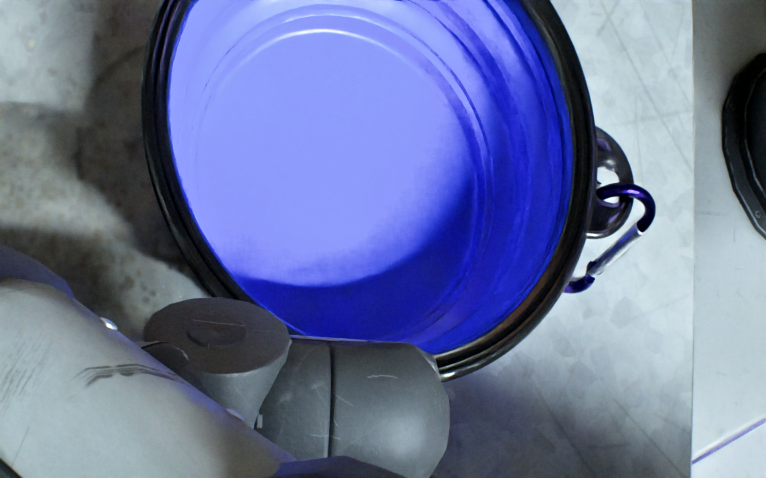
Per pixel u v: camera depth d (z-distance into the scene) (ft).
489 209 1.199
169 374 0.389
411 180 1.212
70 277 1.095
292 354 0.638
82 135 1.136
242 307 0.671
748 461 3.805
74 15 1.168
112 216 1.123
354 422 0.627
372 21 1.221
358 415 0.628
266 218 1.156
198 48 1.088
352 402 0.628
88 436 0.350
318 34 1.228
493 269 1.169
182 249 0.963
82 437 0.350
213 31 1.133
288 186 1.172
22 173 1.108
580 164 1.095
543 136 1.153
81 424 0.353
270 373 0.622
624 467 1.204
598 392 1.219
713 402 3.417
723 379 3.448
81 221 1.113
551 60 1.127
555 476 1.180
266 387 0.623
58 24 1.160
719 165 3.656
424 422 0.637
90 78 1.154
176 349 0.616
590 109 1.111
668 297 1.275
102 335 0.391
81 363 0.368
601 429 1.209
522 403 1.191
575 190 1.087
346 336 1.147
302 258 1.156
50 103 1.135
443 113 1.244
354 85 1.224
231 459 0.350
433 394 0.646
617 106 1.324
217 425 0.364
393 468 0.635
